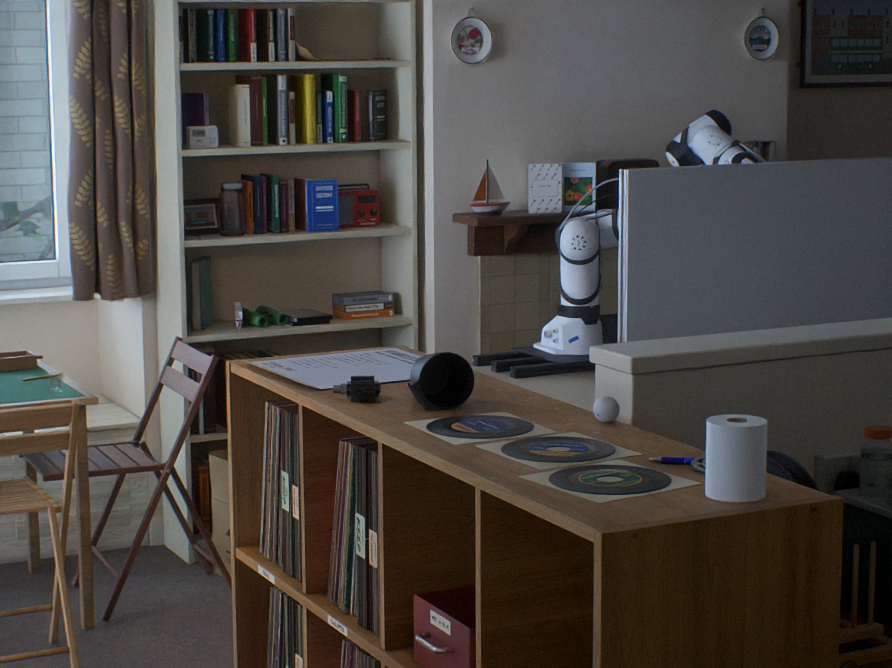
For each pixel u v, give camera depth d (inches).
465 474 105.89
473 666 110.12
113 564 246.58
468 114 252.98
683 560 94.84
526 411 121.96
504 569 106.45
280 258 258.53
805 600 98.83
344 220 254.16
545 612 108.13
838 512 98.97
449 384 127.04
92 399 214.41
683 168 160.93
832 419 127.87
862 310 172.99
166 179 242.25
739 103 272.58
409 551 118.89
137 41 240.26
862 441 129.35
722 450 98.11
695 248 162.76
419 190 256.22
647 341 125.40
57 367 268.70
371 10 259.25
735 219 164.41
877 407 129.51
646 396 120.68
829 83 295.71
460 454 109.71
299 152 257.51
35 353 234.22
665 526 94.03
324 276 261.91
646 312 161.21
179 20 238.75
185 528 239.00
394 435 114.96
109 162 241.83
